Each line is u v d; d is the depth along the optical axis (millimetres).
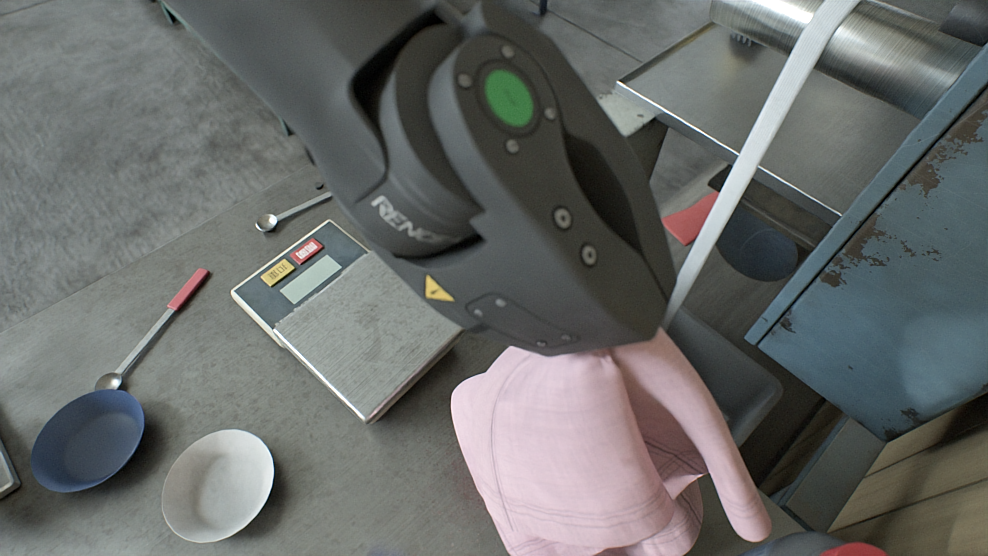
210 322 516
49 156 1875
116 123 1974
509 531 380
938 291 441
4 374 486
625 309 186
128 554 403
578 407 250
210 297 532
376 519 417
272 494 427
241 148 1896
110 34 2301
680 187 1787
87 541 409
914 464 602
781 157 804
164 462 442
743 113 861
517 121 167
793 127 842
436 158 163
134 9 2414
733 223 1071
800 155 806
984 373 451
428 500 425
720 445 253
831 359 561
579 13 2392
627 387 259
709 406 247
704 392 246
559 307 188
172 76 2134
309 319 466
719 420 251
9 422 461
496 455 315
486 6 171
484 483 347
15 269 1600
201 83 2108
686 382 241
